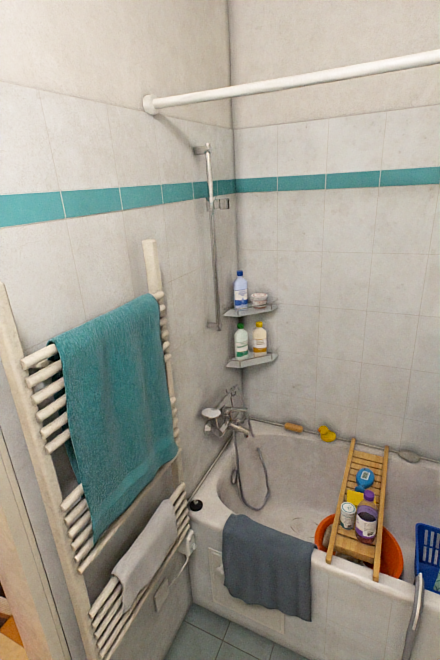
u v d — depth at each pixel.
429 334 1.556
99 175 0.940
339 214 1.537
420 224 1.431
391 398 1.723
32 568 0.888
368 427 1.824
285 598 1.429
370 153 1.418
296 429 1.946
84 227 0.914
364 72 0.842
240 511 1.865
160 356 1.083
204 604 1.725
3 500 0.797
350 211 1.516
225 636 1.626
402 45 1.280
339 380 1.800
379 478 1.640
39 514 0.892
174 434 1.252
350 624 1.369
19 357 0.710
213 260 1.448
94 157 0.920
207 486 1.660
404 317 1.573
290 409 1.979
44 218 0.811
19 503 0.834
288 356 1.871
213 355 1.664
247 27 1.451
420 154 1.355
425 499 1.756
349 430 1.874
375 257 1.538
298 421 1.984
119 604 1.078
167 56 1.149
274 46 1.435
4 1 0.703
